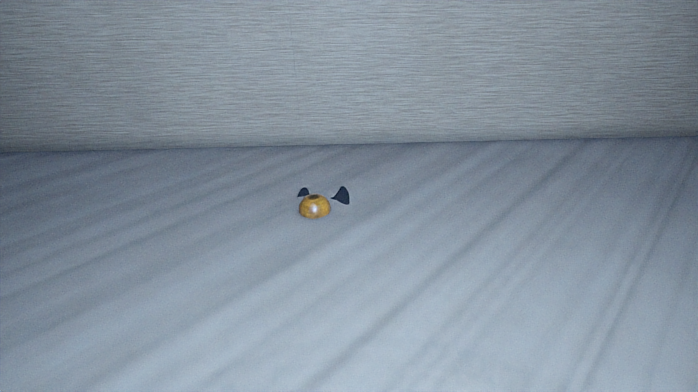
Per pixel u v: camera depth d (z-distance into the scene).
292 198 0.746
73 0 0.789
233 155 0.913
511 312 0.502
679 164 0.863
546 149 0.934
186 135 0.937
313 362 0.441
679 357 0.444
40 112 0.894
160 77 0.870
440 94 0.919
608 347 0.456
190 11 0.809
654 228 0.658
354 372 0.430
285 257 0.598
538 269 0.572
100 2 0.793
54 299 0.526
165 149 0.945
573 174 0.824
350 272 0.568
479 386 0.415
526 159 0.887
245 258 0.596
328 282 0.551
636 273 0.564
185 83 0.879
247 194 0.760
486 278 0.556
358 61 0.874
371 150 0.934
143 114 0.908
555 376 0.425
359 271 0.570
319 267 0.578
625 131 0.988
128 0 0.794
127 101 0.892
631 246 0.617
